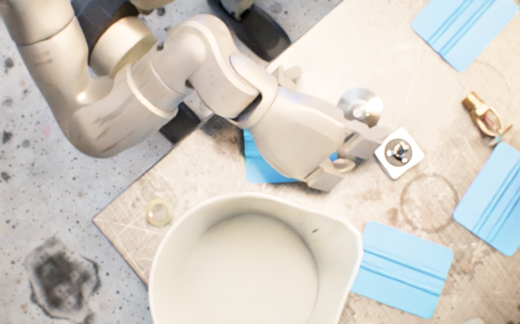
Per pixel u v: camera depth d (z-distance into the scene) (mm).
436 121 1214
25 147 2129
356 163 1212
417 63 1220
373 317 1197
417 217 1205
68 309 2100
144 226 1210
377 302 1198
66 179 2122
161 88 1062
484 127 1196
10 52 2146
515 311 1194
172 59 1045
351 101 1205
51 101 1099
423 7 1226
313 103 1069
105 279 2103
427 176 1209
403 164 1180
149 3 1387
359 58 1222
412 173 1210
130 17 1443
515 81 1216
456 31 1217
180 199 1212
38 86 1089
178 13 2146
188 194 1213
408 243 1199
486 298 1196
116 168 2122
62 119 1110
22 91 2138
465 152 1211
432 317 1196
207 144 1217
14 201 2120
